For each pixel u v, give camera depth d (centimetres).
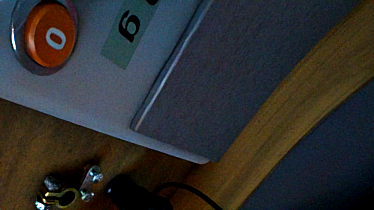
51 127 19.9
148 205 25.6
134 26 12.7
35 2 9.4
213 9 14.1
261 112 35.0
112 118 15.6
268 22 17.8
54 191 22.8
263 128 34.8
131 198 27.0
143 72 14.9
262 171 34.6
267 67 21.6
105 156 25.9
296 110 32.9
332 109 31.4
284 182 35.0
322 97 31.8
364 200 31.4
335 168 32.5
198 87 17.5
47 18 9.5
